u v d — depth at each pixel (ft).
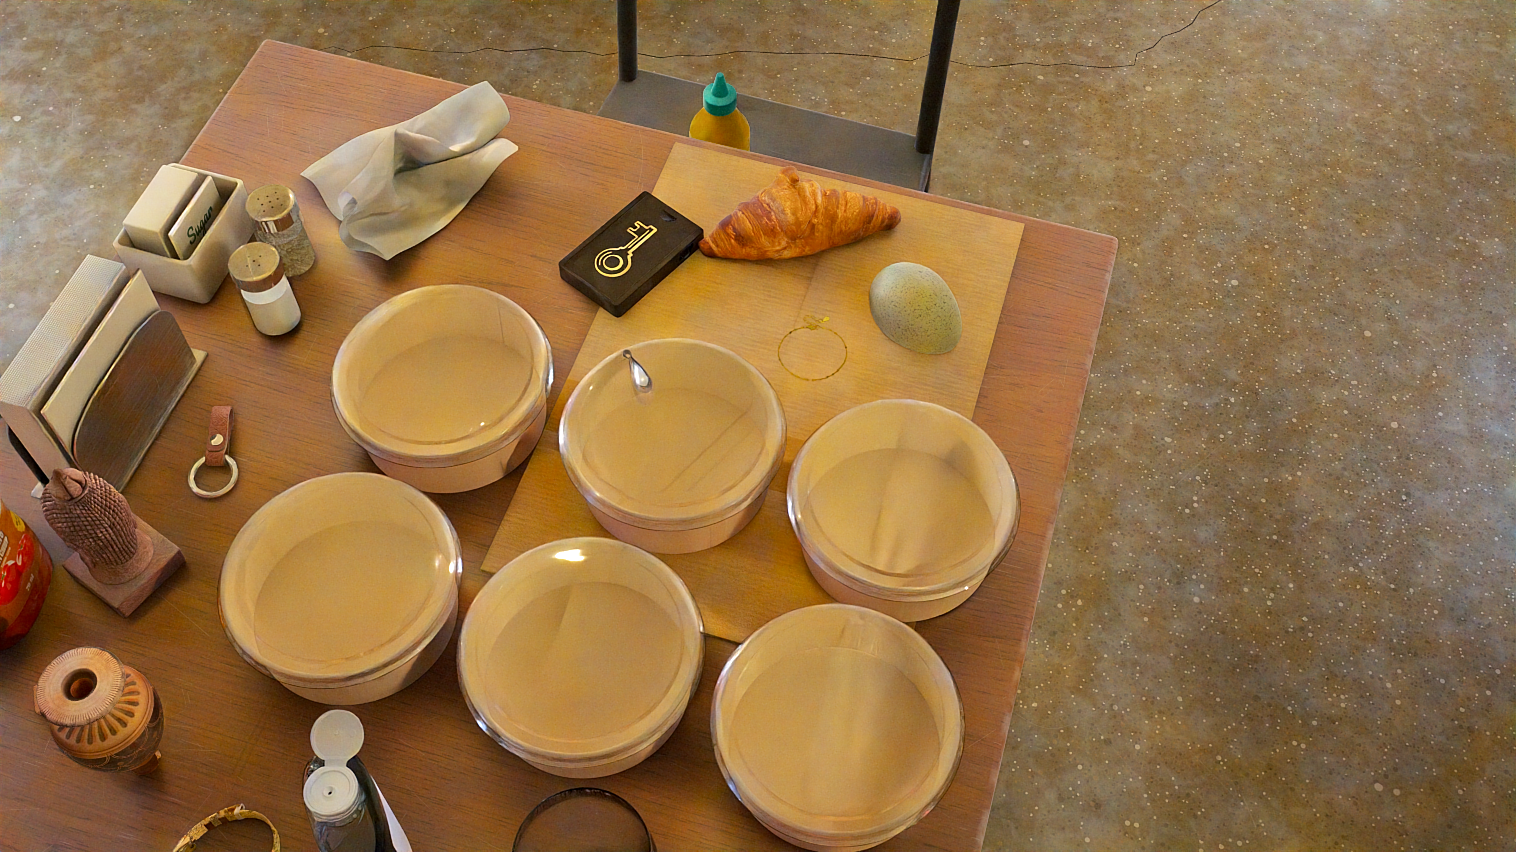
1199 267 7.104
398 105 4.210
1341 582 6.209
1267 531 6.335
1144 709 5.894
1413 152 7.524
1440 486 6.467
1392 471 6.505
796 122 5.543
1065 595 6.159
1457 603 6.164
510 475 3.562
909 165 5.435
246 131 4.148
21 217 7.169
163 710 3.231
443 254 3.922
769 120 5.546
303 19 7.930
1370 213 7.302
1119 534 6.317
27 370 3.250
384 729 3.215
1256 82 7.776
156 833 3.086
